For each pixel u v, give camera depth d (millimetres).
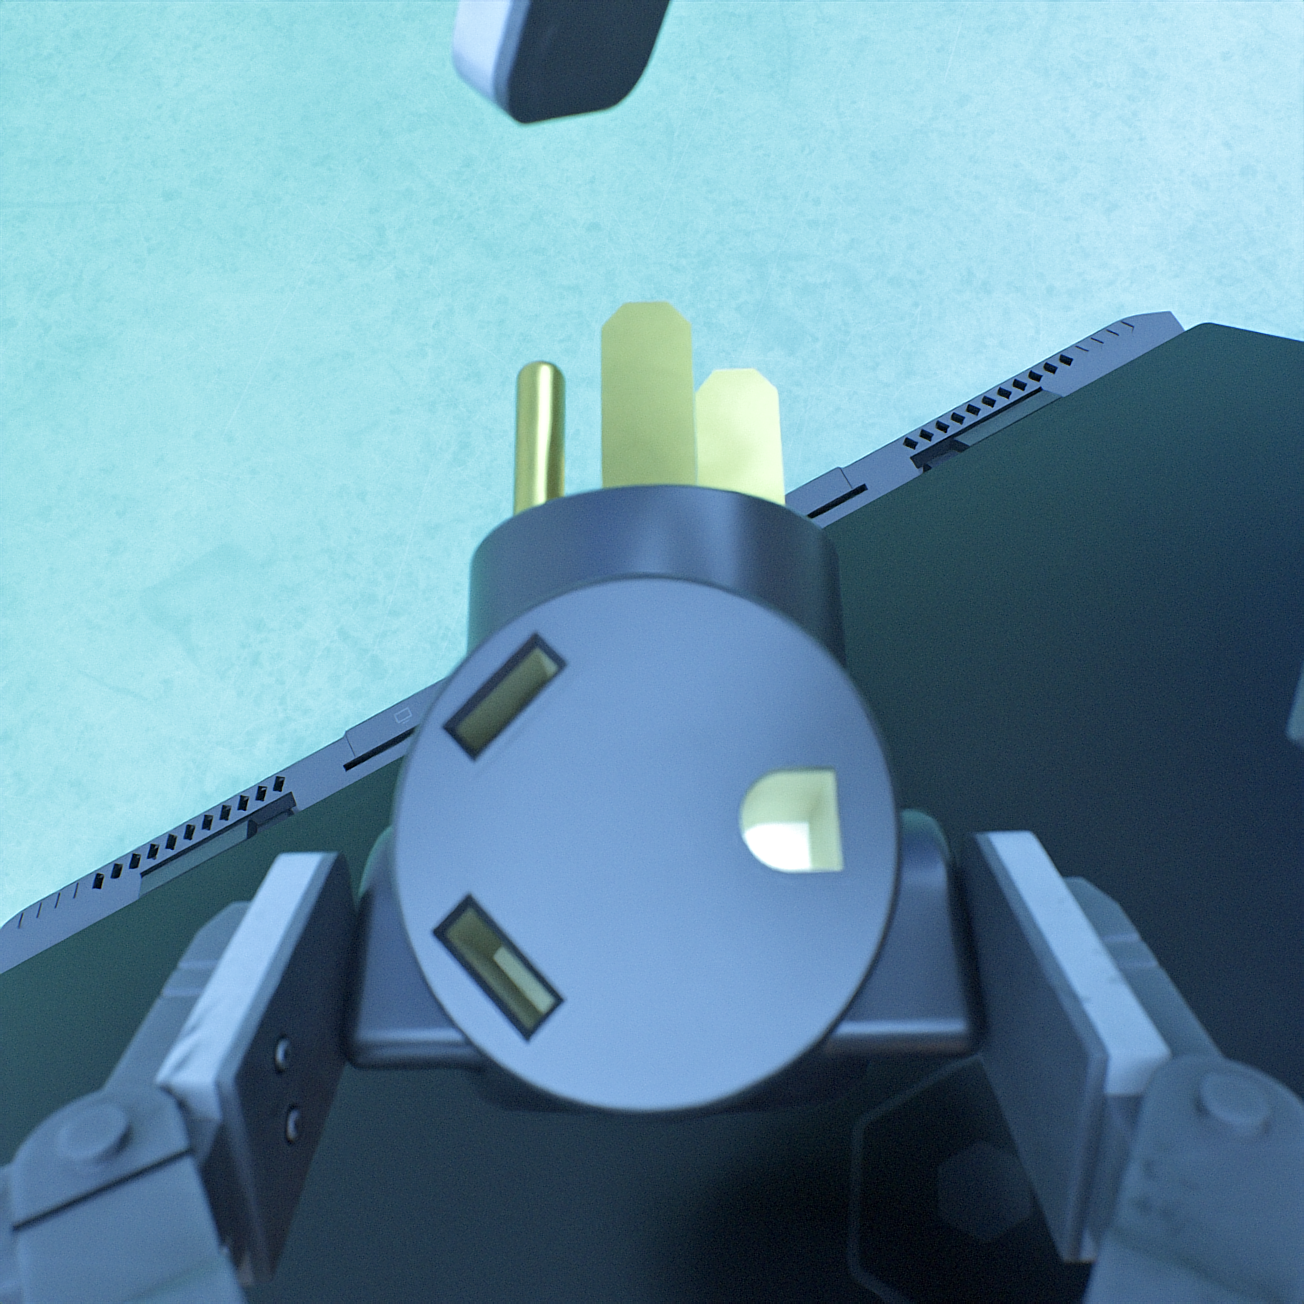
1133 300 351
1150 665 206
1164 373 296
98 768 326
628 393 146
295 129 394
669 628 99
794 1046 87
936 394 345
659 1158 162
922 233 363
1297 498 230
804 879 91
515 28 89
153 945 261
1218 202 359
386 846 132
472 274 370
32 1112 228
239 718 327
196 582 342
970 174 369
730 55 391
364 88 397
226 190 387
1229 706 190
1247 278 350
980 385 345
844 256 362
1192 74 375
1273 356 281
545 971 90
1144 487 255
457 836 94
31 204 391
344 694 328
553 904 92
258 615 337
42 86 407
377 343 364
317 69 401
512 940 91
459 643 330
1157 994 103
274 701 328
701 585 101
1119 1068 91
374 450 352
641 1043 88
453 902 92
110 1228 77
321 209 382
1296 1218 74
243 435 357
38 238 386
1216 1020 146
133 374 367
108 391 365
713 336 357
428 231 376
